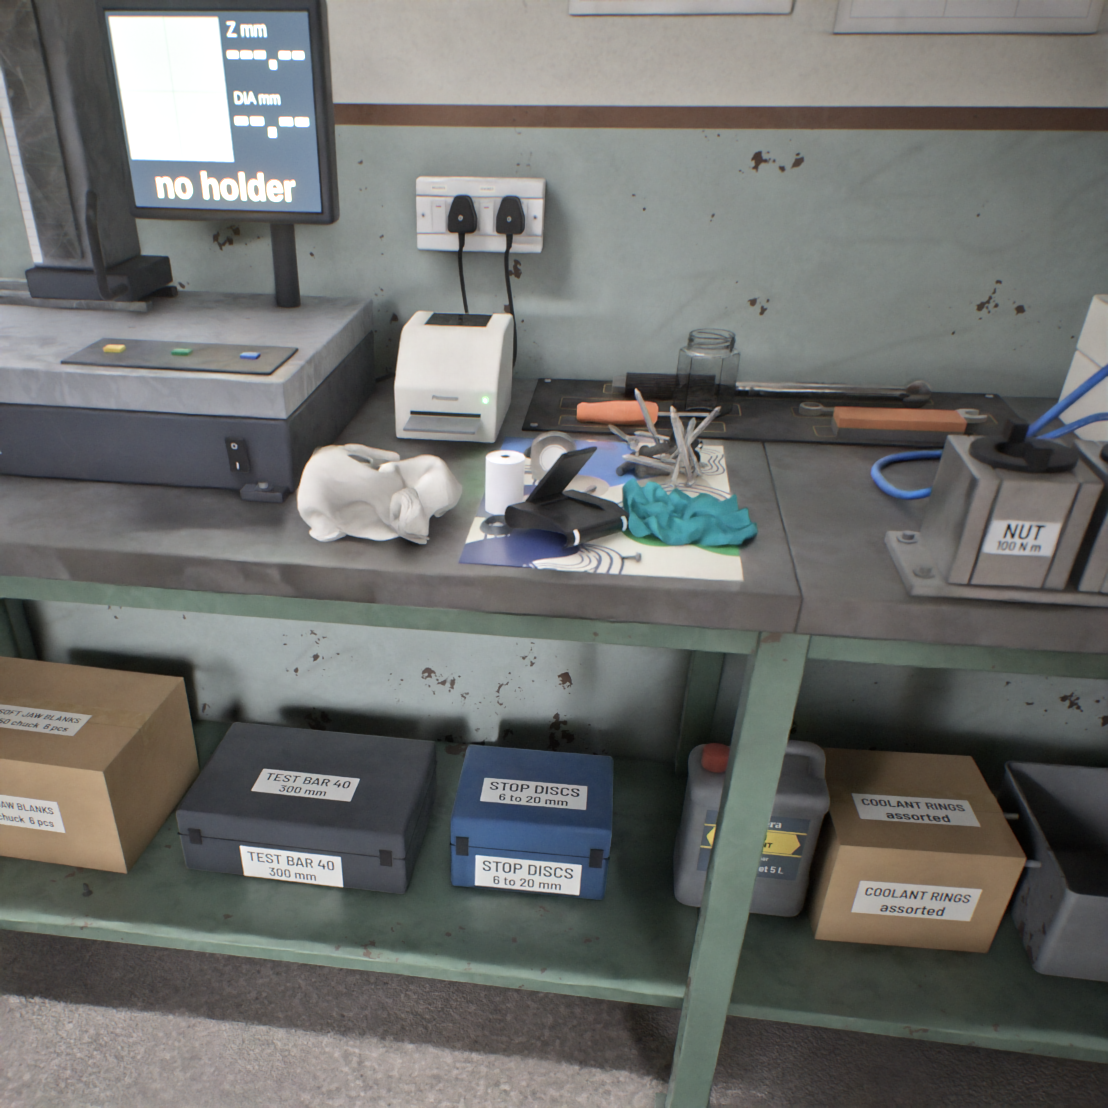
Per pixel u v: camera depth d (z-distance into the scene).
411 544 1.054
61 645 1.984
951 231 1.376
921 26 1.260
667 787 1.814
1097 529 0.906
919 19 1.256
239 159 1.218
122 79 1.190
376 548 1.045
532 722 1.917
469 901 1.573
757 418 1.385
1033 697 1.734
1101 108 1.280
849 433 1.311
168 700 1.689
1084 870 1.632
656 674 1.818
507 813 1.526
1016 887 1.535
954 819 1.452
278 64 1.158
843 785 1.518
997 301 1.414
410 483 1.085
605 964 1.467
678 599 0.975
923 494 1.113
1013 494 0.894
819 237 1.402
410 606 1.025
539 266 1.474
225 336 1.252
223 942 1.503
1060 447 0.934
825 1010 1.401
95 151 1.283
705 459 1.262
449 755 1.894
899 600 0.948
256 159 1.215
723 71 1.316
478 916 1.546
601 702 1.869
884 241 1.394
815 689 1.787
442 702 1.923
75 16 1.215
